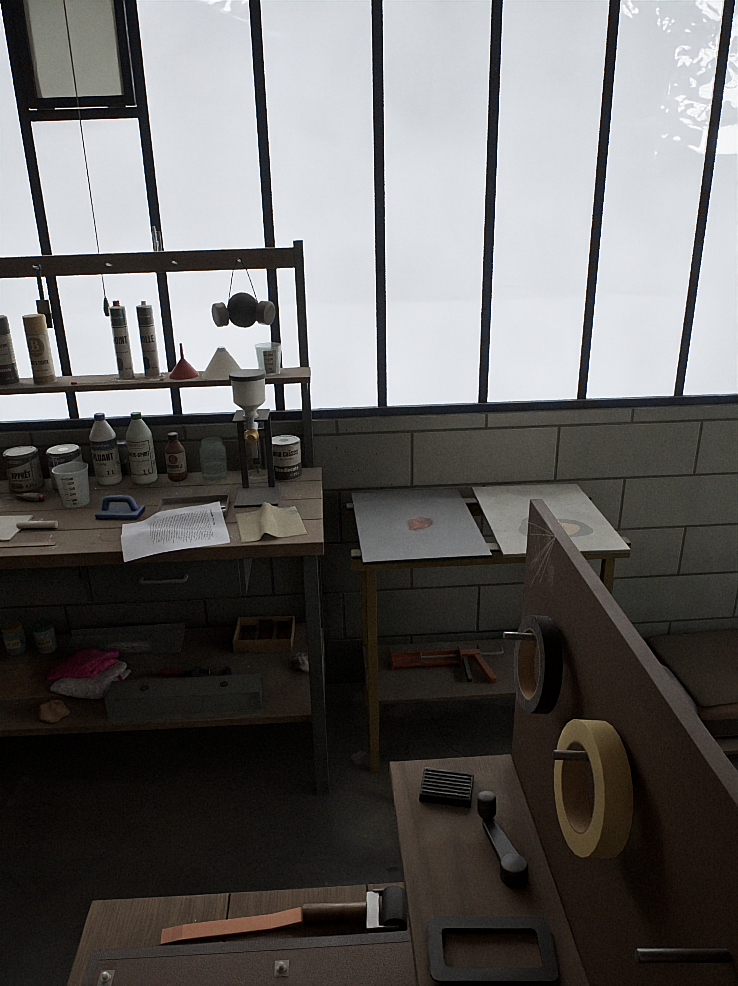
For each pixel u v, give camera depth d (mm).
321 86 2135
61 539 2026
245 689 2258
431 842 901
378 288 2355
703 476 2632
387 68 2127
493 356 2468
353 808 2296
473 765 1020
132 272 2229
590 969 731
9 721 2246
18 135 2136
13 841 2197
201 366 2425
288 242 2294
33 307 2322
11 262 2197
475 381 2497
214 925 1054
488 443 2537
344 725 2652
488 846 893
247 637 2630
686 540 2727
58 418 2462
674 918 539
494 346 2456
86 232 2248
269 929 1048
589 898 727
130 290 2321
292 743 2572
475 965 755
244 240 2284
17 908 1986
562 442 2551
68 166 2175
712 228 2350
